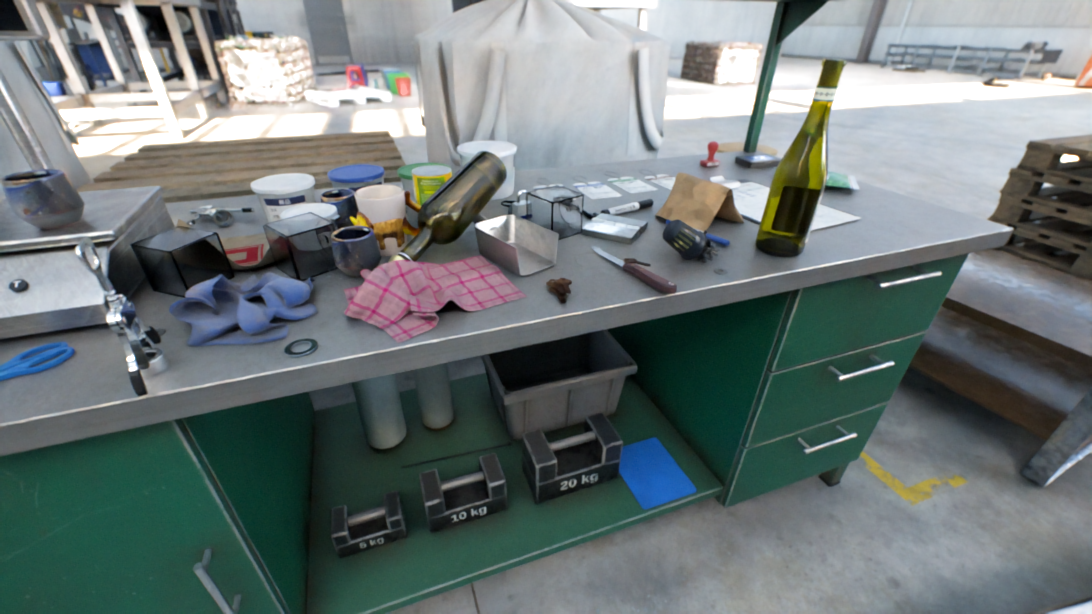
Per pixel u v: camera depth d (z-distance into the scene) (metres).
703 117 7.160
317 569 1.021
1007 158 5.054
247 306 0.614
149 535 0.650
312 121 6.662
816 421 1.163
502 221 0.849
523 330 0.647
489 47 1.603
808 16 1.244
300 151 2.084
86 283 0.609
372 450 1.306
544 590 1.173
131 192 0.778
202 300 0.626
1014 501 1.402
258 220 0.966
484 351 0.642
